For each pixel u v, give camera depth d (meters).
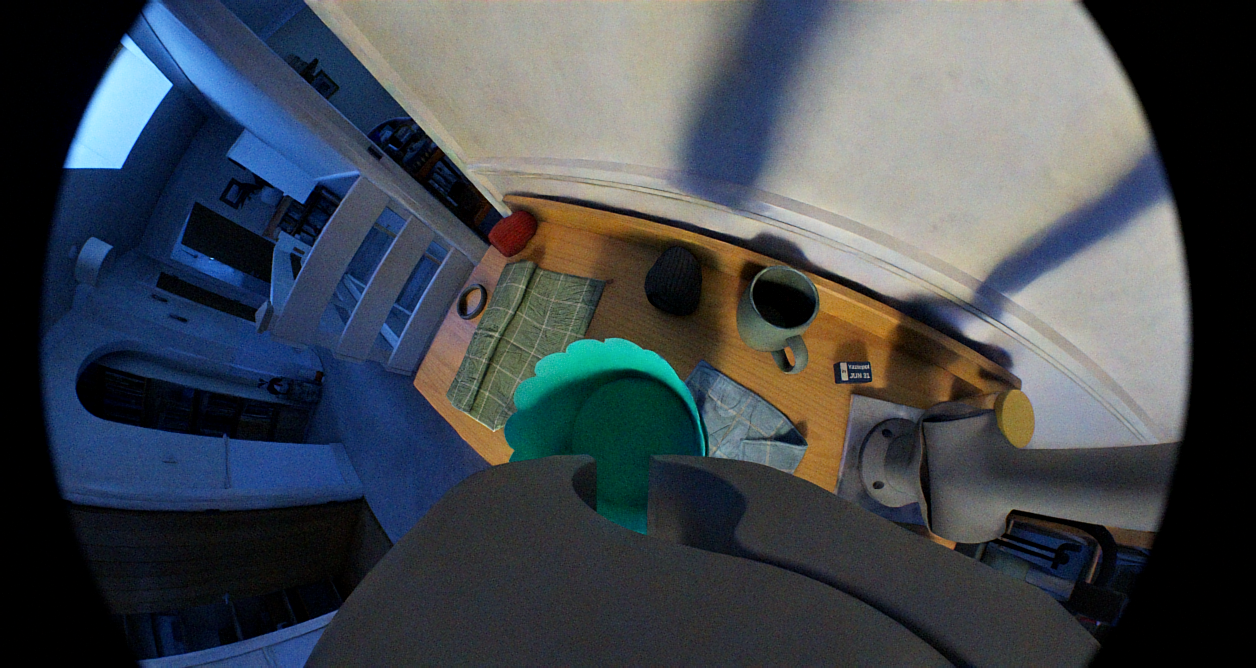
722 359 0.325
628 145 0.268
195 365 0.938
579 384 0.322
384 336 1.824
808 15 0.084
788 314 0.299
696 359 0.334
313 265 0.830
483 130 0.338
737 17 0.106
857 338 0.280
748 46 0.121
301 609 0.894
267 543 0.773
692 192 0.267
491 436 0.383
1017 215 0.082
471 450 1.284
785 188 0.218
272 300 0.950
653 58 0.160
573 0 0.129
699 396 0.319
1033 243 0.082
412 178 0.966
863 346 0.275
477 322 0.459
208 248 1.424
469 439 0.392
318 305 0.906
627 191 0.351
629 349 0.252
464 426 0.402
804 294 0.251
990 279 0.133
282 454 1.129
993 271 0.126
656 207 0.355
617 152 0.286
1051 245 0.069
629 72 0.181
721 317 0.341
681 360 0.339
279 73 0.341
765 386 0.300
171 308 0.797
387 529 1.294
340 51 1.345
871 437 0.230
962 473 0.112
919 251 0.172
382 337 1.736
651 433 0.313
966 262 0.143
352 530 1.355
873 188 0.160
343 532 1.285
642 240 0.388
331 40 1.204
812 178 0.191
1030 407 0.119
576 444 0.339
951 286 0.158
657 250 0.395
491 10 0.148
